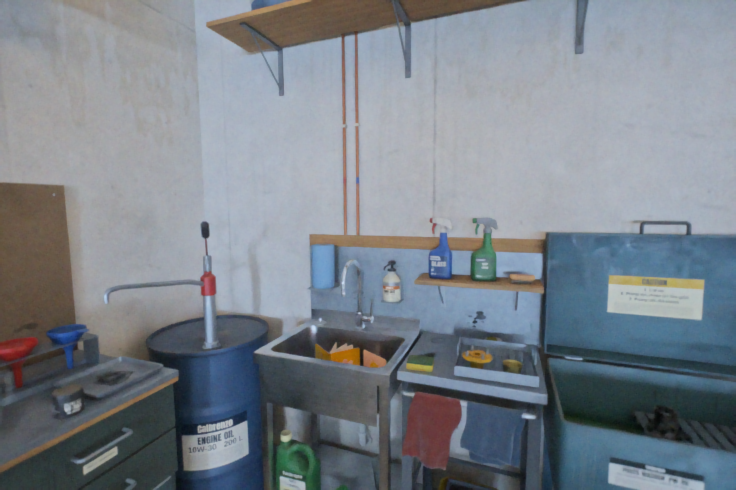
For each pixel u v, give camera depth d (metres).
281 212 2.021
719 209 1.329
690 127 1.338
